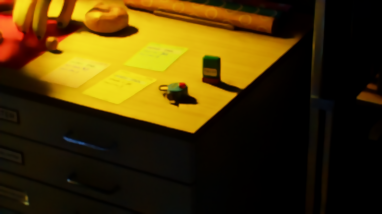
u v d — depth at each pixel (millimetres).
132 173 1999
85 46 2258
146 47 2244
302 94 2411
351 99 2090
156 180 1972
